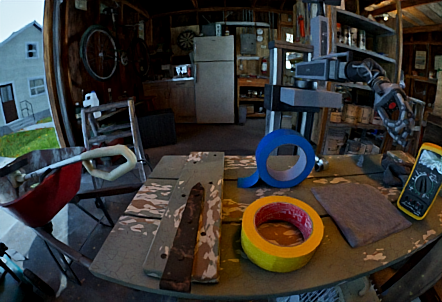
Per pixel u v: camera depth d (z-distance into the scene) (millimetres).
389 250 157
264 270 174
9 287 241
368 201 253
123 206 1188
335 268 159
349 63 456
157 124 2158
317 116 1484
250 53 3211
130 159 491
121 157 1997
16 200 321
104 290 570
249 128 3013
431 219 171
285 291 146
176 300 154
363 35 1096
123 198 1278
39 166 799
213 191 295
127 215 262
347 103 1507
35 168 779
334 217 232
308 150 292
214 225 223
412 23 1655
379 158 424
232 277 168
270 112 1116
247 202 294
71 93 1428
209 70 2809
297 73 924
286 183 323
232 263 186
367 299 187
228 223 257
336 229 218
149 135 2168
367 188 294
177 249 182
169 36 3177
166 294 153
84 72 1659
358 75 426
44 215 471
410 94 2636
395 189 279
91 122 1212
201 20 3105
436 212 179
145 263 162
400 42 1004
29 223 408
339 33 1132
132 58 2193
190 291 140
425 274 159
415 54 2295
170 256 172
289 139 287
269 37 3109
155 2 2674
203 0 2790
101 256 175
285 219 247
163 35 3237
